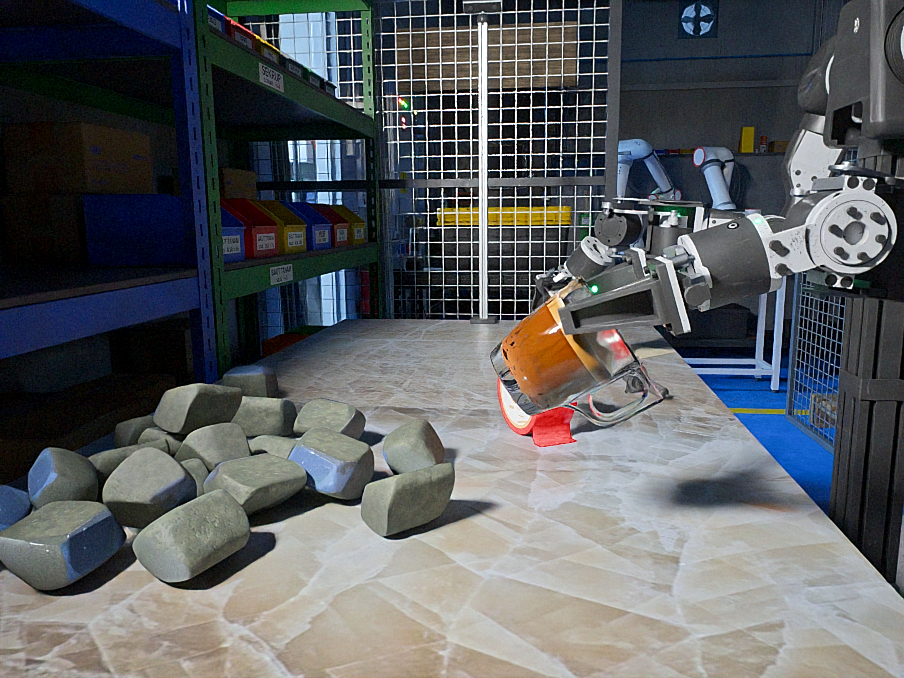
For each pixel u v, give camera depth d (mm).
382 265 2579
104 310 910
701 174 4941
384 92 2538
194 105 1131
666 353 1313
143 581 503
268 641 430
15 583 502
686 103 7455
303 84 1643
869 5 758
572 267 1107
